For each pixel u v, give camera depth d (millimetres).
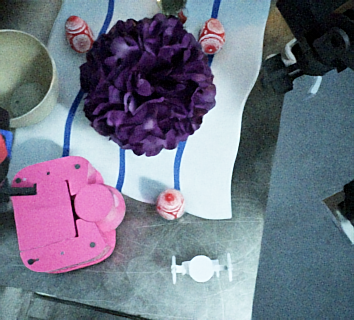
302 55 594
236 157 823
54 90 771
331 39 479
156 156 832
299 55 615
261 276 1632
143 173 824
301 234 1666
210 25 840
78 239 689
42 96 876
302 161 1744
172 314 752
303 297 1604
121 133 723
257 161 818
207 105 761
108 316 1501
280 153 1759
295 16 532
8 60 848
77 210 701
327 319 1581
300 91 1828
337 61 534
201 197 804
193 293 759
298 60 626
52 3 942
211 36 832
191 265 732
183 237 787
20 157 848
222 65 877
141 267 777
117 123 710
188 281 765
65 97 879
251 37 889
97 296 768
